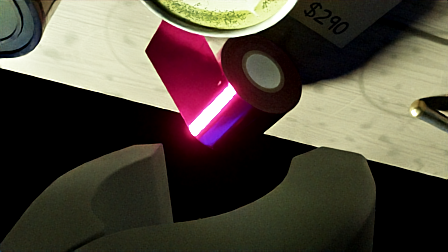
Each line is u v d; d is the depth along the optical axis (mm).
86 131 1946
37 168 1836
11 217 1699
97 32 331
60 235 101
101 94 1713
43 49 354
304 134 397
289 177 124
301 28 301
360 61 317
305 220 100
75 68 368
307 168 132
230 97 279
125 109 1770
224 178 1913
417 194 1982
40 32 235
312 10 285
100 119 1853
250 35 305
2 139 1863
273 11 207
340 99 353
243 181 1925
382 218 1832
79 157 2147
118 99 1724
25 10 226
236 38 297
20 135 1914
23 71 381
